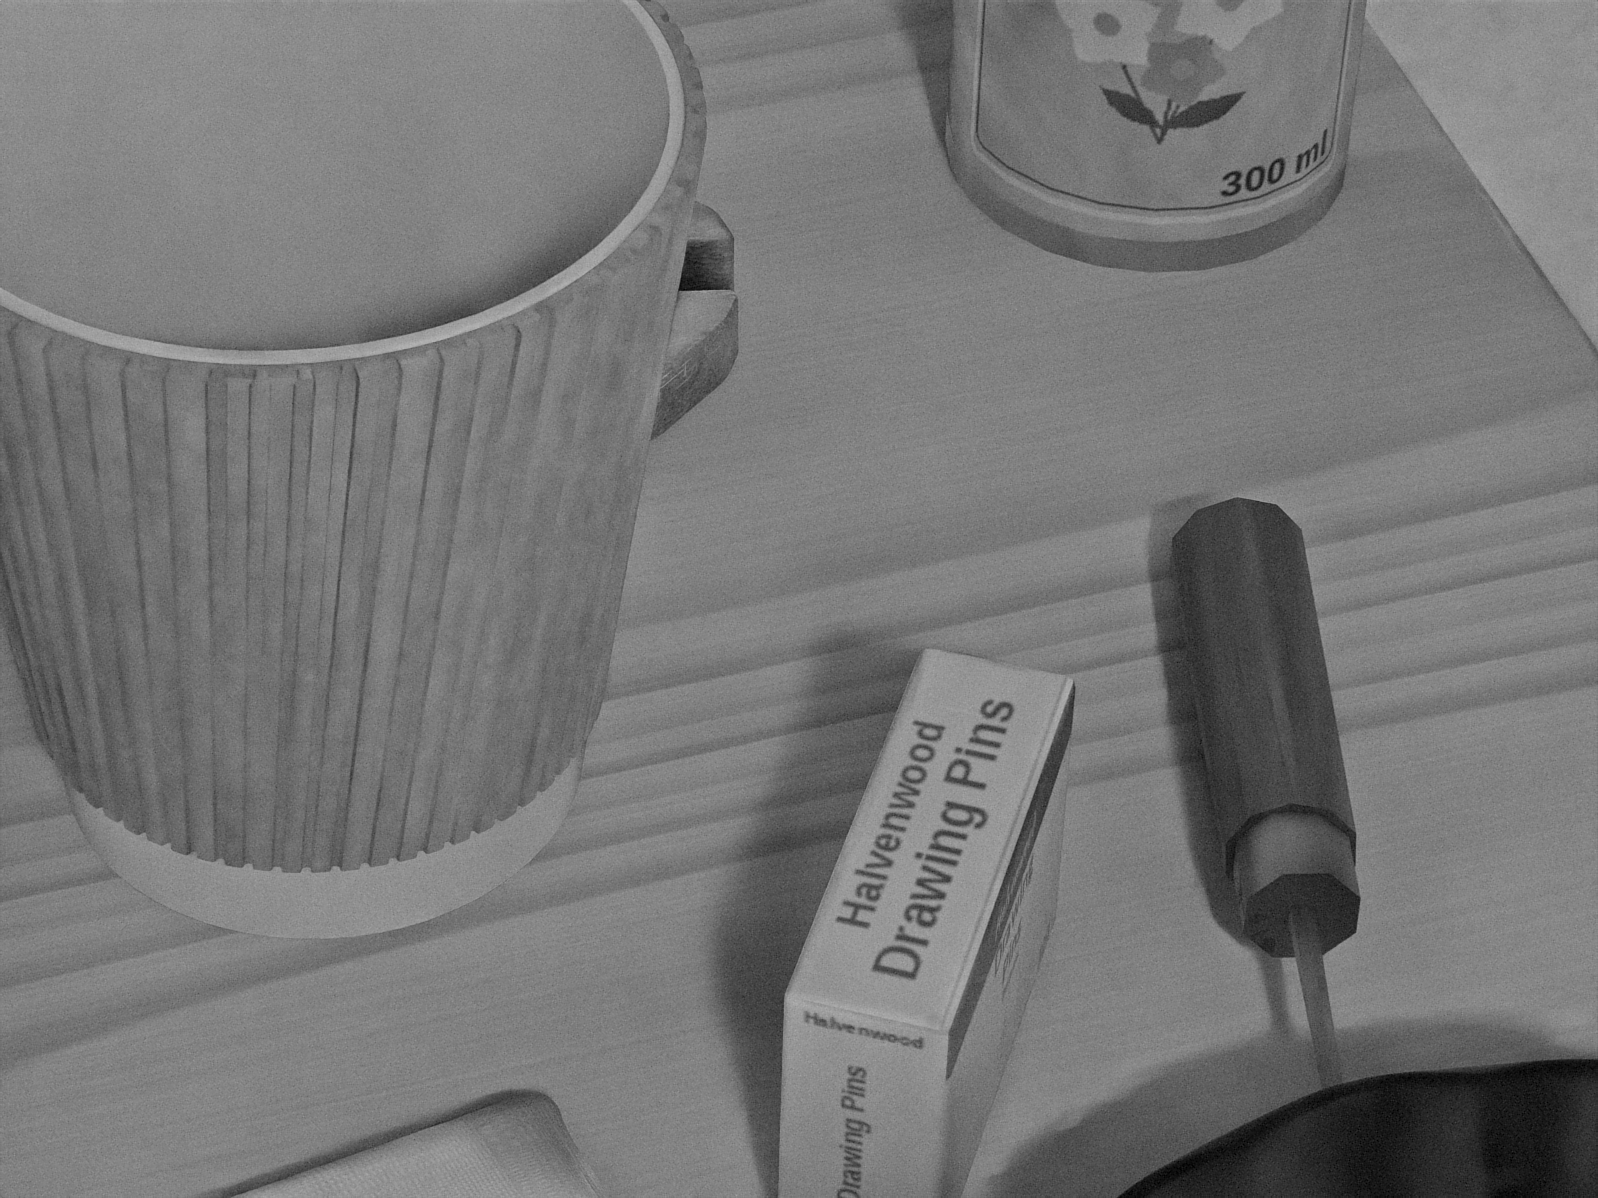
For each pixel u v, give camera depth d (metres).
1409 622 0.674
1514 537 0.688
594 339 0.559
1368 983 0.621
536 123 0.616
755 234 0.737
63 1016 0.612
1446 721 0.659
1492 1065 0.564
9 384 0.550
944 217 0.742
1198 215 0.725
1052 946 0.625
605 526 0.591
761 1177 0.594
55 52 0.606
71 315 0.627
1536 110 0.874
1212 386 0.712
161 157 0.625
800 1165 0.575
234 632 0.571
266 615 0.569
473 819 0.613
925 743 0.588
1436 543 0.686
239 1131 0.598
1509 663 0.668
